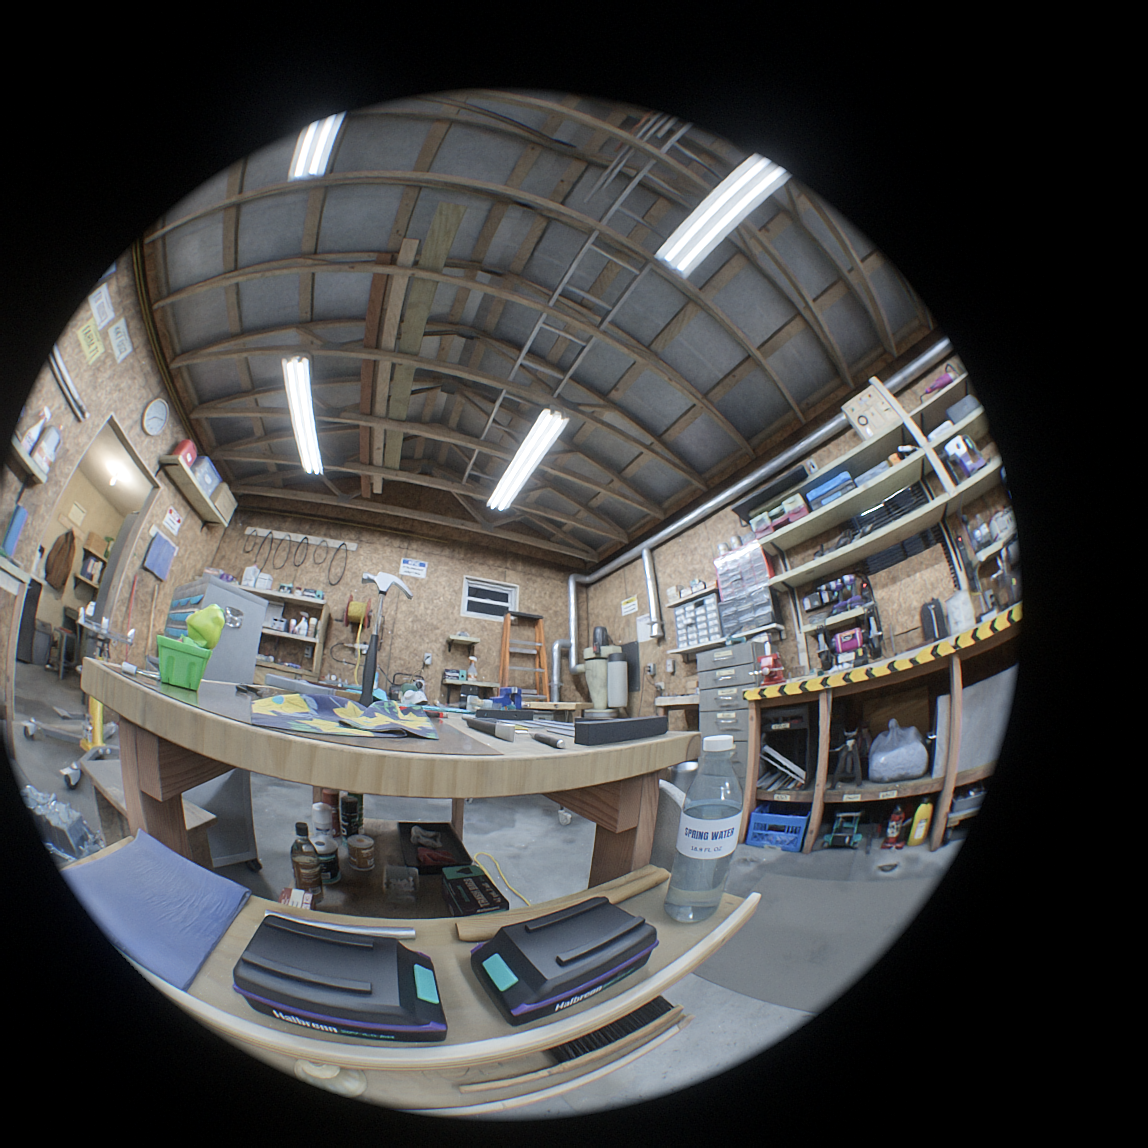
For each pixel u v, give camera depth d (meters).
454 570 3.412
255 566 2.410
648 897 0.194
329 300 1.116
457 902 0.451
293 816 1.084
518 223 0.828
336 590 2.846
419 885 0.590
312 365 1.608
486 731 0.385
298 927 0.078
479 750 0.244
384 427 1.892
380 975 0.064
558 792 0.407
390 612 3.007
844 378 0.646
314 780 0.163
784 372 1.041
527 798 2.095
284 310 1.005
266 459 2.011
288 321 1.116
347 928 0.122
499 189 0.349
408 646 2.978
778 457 1.407
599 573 3.639
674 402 1.814
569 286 0.936
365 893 0.488
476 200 0.601
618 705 2.674
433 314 1.567
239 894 0.099
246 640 0.764
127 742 0.102
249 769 0.144
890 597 0.672
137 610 1.145
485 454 2.964
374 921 0.151
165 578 1.472
